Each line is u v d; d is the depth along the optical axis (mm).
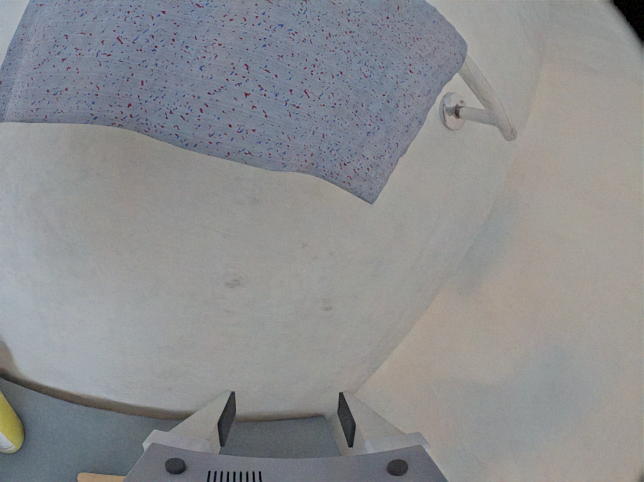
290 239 216
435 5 123
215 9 63
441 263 300
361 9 75
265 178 182
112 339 215
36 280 157
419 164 212
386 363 387
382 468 53
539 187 212
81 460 166
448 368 290
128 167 147
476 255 291
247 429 319
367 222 230
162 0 53
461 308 297
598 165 126
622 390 66
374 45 88
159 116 84
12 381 196
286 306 256
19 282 150
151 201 165
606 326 112
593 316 131
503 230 259
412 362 345
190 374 272
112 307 197
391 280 284
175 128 86
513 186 248
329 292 263
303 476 53
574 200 165
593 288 137
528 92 193
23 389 181
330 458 60
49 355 199
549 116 184
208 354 262
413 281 299
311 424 368
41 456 134
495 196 270
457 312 301
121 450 208
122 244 173
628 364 70
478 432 217
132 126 83
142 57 67
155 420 268
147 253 184
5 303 151
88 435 198
